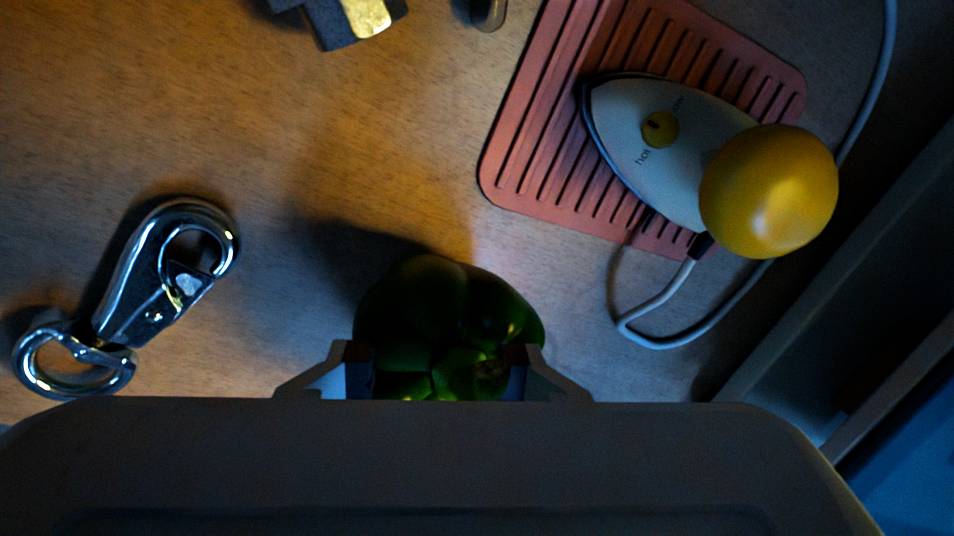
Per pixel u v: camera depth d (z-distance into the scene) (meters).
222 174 0.218
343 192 0.238
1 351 0.224
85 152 0.199
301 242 0.242
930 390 0.286
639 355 0.353
